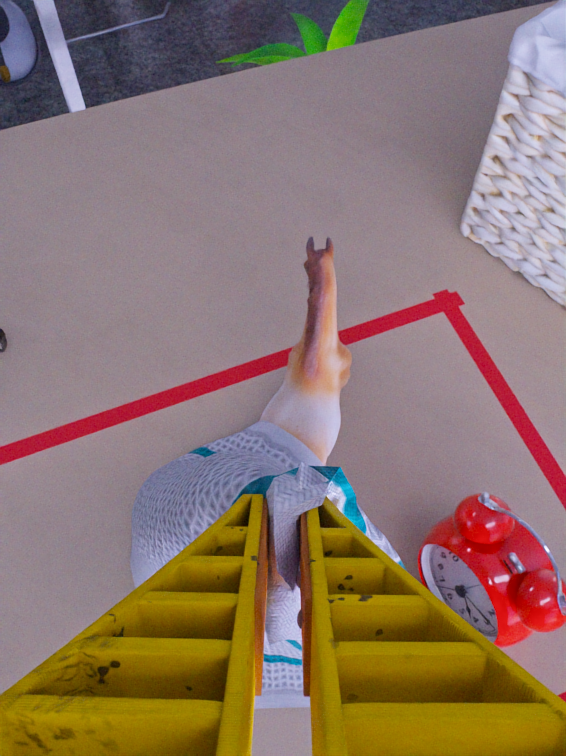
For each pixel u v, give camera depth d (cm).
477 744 6.3
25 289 56.6
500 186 52.8
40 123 67.2
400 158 65.1
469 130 67.3
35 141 65.8
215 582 9.4
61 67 85.8
